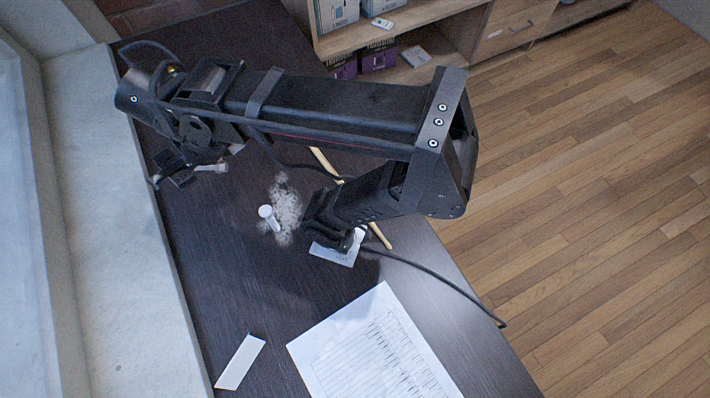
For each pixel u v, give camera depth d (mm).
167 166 451
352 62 1399
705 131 1509
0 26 718
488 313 578
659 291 1197
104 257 597
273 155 318
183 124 328
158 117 337
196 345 546
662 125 1522
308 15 954
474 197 1357
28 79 727
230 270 613
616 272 1226
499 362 549
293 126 256
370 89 275
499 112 1550
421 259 624
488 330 571
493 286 1201
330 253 619
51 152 685
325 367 544
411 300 592
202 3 1121
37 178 609
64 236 607
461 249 1261
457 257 1247
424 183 272
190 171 470
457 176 271
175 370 519
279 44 873
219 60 317
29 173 607
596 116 1543
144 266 590
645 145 1474
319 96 281
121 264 591
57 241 583
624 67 1681
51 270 540
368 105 267
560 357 1102
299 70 833
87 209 637
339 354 553
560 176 1402
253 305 586
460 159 298
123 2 1015
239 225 652
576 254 1255
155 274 584
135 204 642
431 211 322
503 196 1360
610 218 1320
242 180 695
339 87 282
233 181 694
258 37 884
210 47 866
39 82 764
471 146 310
